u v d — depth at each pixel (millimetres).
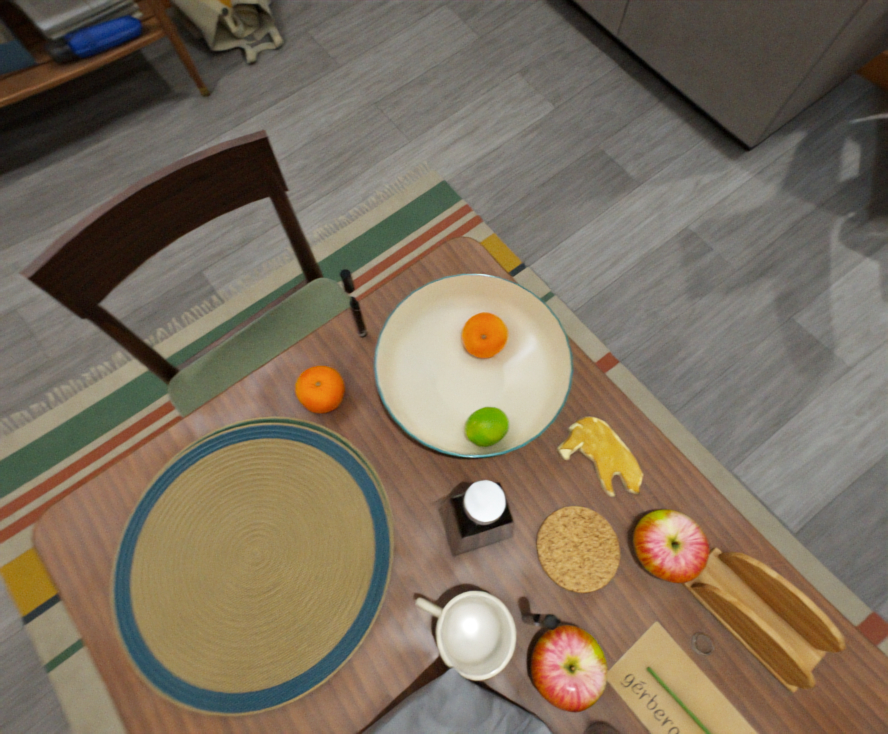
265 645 701
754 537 746
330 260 1750
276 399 813
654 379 1616
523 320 813
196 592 722
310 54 2032
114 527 756
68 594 730
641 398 1593
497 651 688
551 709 682
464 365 820
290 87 1983
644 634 708
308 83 1989
